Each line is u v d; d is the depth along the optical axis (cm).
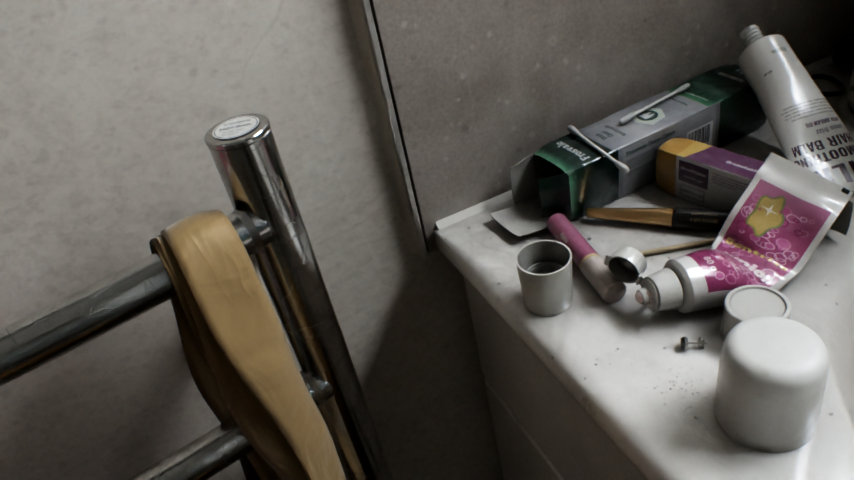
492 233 50.6
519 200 52.0
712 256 39.8
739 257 41.6
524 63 48.7
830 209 40.4
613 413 36.4
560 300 42.0
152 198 43.4
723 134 53.1
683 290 39.1
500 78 48.5
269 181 35.1
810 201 41.0
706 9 53.1
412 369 60.2
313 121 45.4
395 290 55.1
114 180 41.9
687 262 39.4
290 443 38.8
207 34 40.1
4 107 37.5
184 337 38.8
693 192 48.4
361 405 46.0
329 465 41.9
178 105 41.3
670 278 39.2
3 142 38.4
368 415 47.2
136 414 50.7
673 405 35.8
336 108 45.6
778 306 37.1
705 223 45.5
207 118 42.4
